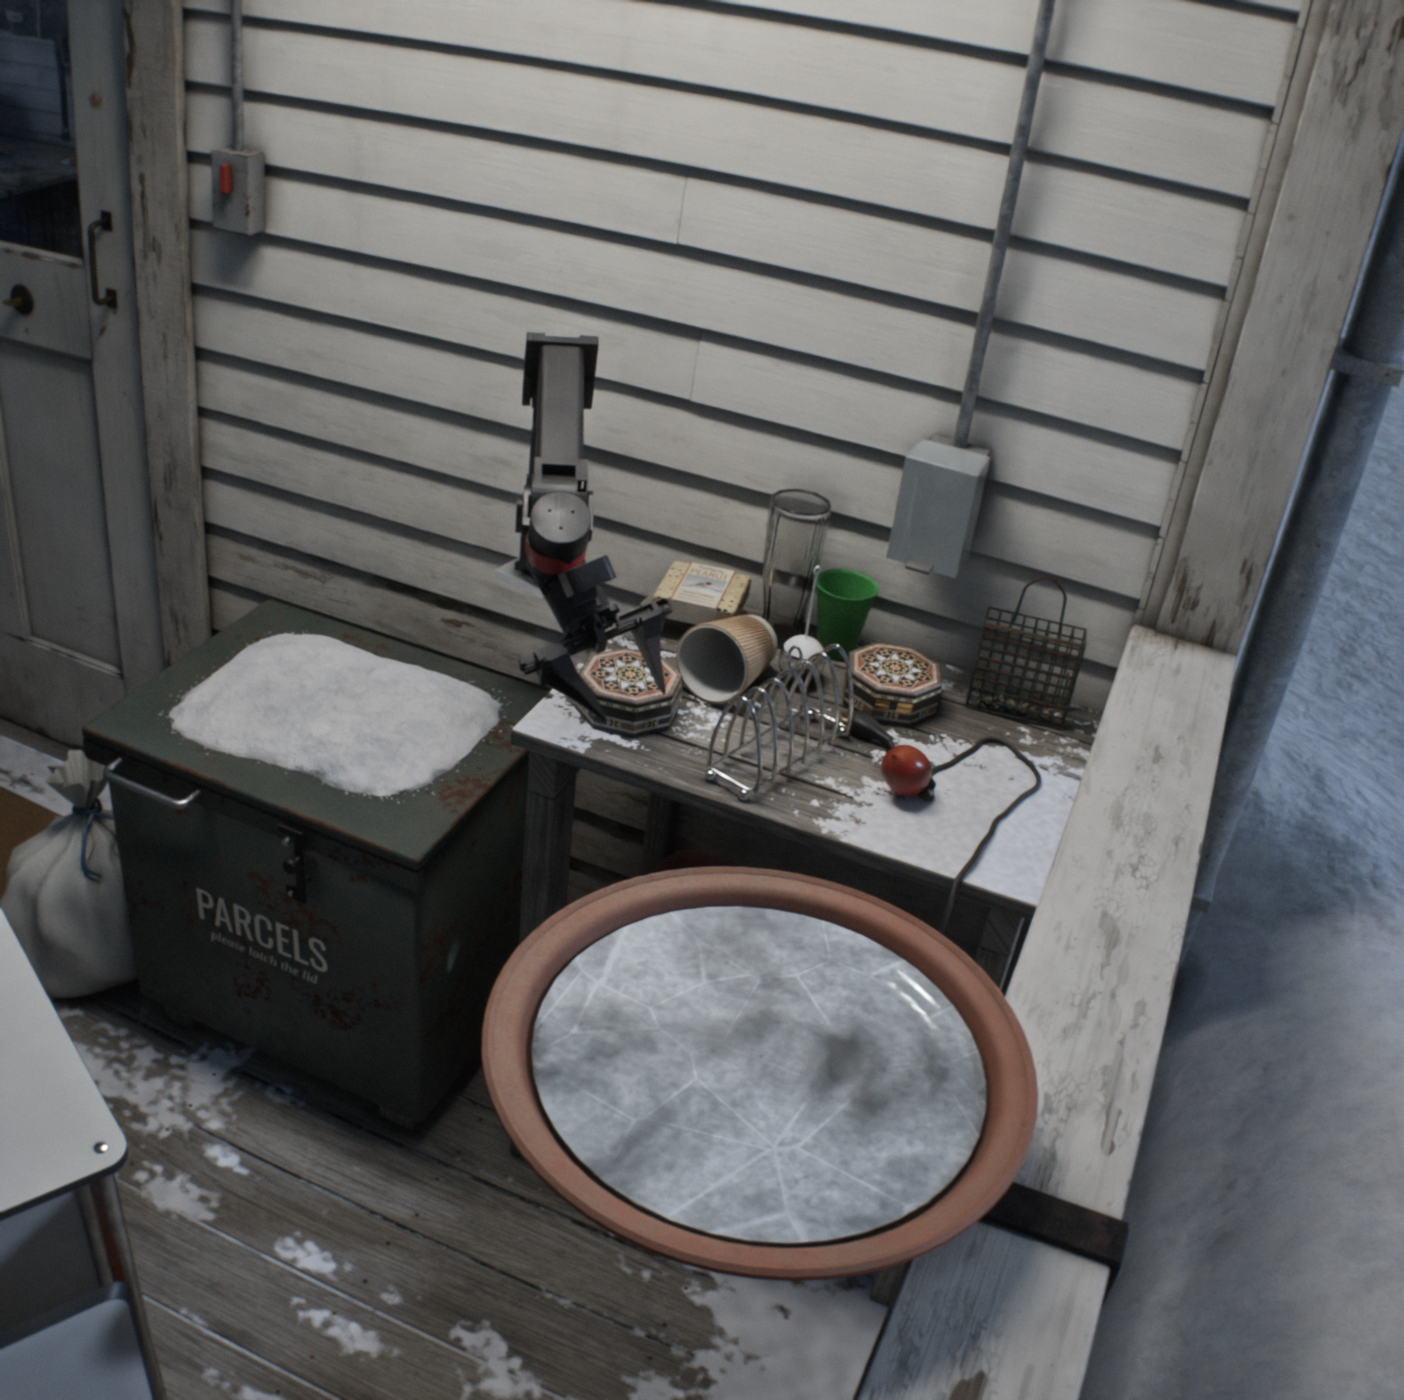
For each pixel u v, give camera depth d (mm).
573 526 1467
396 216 2018
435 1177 2111
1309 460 1715
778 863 2291
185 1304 1870
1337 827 2226
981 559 1928
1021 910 1580
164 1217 1983
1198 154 1575
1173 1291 1601
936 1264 994
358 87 1940
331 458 2269
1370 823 2252
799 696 1880
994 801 1729
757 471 1986
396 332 2117
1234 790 1941
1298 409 1641
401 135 1955
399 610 2356
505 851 2123
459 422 2148
